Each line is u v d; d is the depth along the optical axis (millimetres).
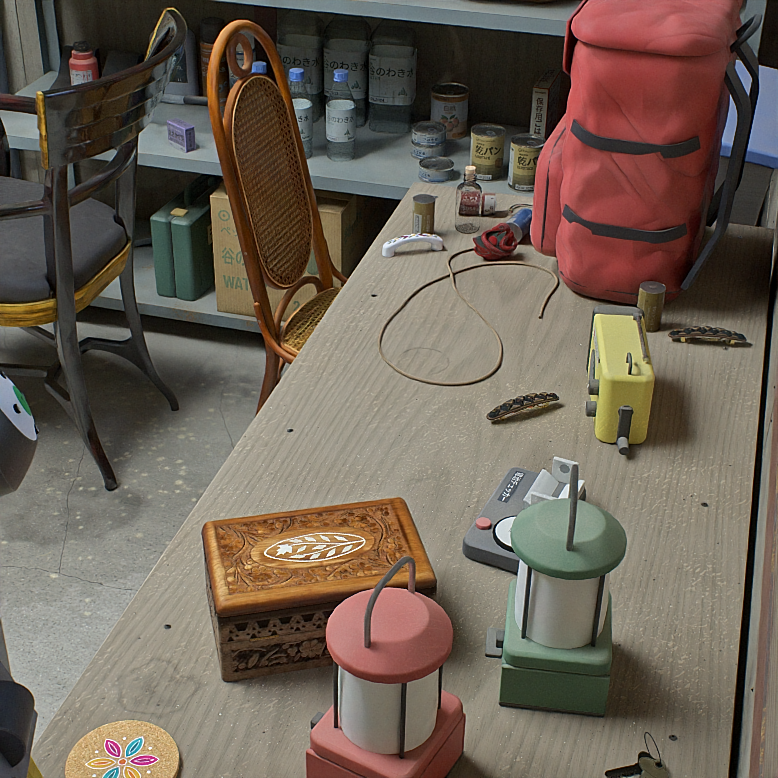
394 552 1215
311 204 2635
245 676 1200
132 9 3363
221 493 1439
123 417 2996
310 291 3114
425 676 1015
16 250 2577
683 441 1538
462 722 1102
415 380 1643
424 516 1410
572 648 1149
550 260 1930
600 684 1147
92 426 2719
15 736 843
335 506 1272
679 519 1413
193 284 3229
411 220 2038
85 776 1095
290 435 1536
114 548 2602
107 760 1110
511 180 2869
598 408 1518
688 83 1616
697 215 1742
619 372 1491
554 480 1426
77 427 2728
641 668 1222
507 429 1553
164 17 2609
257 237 2440
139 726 1143
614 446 1527
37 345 3261
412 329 1751
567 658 1139
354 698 1025
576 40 1737
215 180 3329
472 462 1496
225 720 1159
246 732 1148
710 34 1601
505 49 3144
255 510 1414
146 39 3395
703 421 1575
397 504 1276
